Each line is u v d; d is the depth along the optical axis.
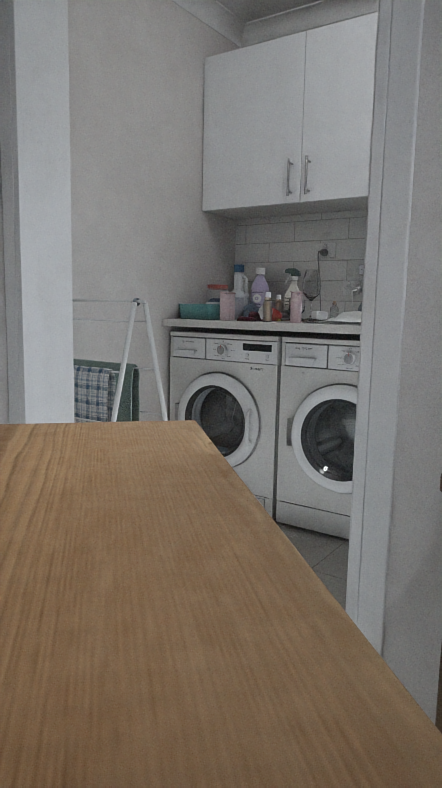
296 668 0.314
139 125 2.640
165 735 0.264
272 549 0.467
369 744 0.261
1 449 0.764
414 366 0.927
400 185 0.898
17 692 0.291
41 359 1.490
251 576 0.420
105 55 2.438
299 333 2.937
